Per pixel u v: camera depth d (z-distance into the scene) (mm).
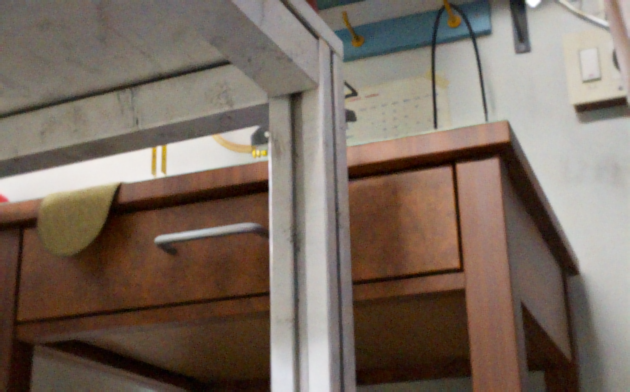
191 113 711
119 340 987
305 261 636
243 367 1133
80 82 740
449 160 804
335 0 1379
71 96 761
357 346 1037
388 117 1312
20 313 904
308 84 665
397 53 1339
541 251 970
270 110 682
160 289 860
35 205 917
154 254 873
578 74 1200
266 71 647
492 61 1285
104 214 875
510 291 749
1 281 922
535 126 1236
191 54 703
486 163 788
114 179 1441
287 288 634
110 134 737
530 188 869
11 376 890
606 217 1169
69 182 1468
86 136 746
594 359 1124
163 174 1413
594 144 1202
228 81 707
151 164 1370
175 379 1157
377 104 1324
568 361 1059
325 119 665
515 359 732
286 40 632
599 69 1189
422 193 800
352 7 1388
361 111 1329
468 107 1277
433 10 1324
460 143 785
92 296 882
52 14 648
